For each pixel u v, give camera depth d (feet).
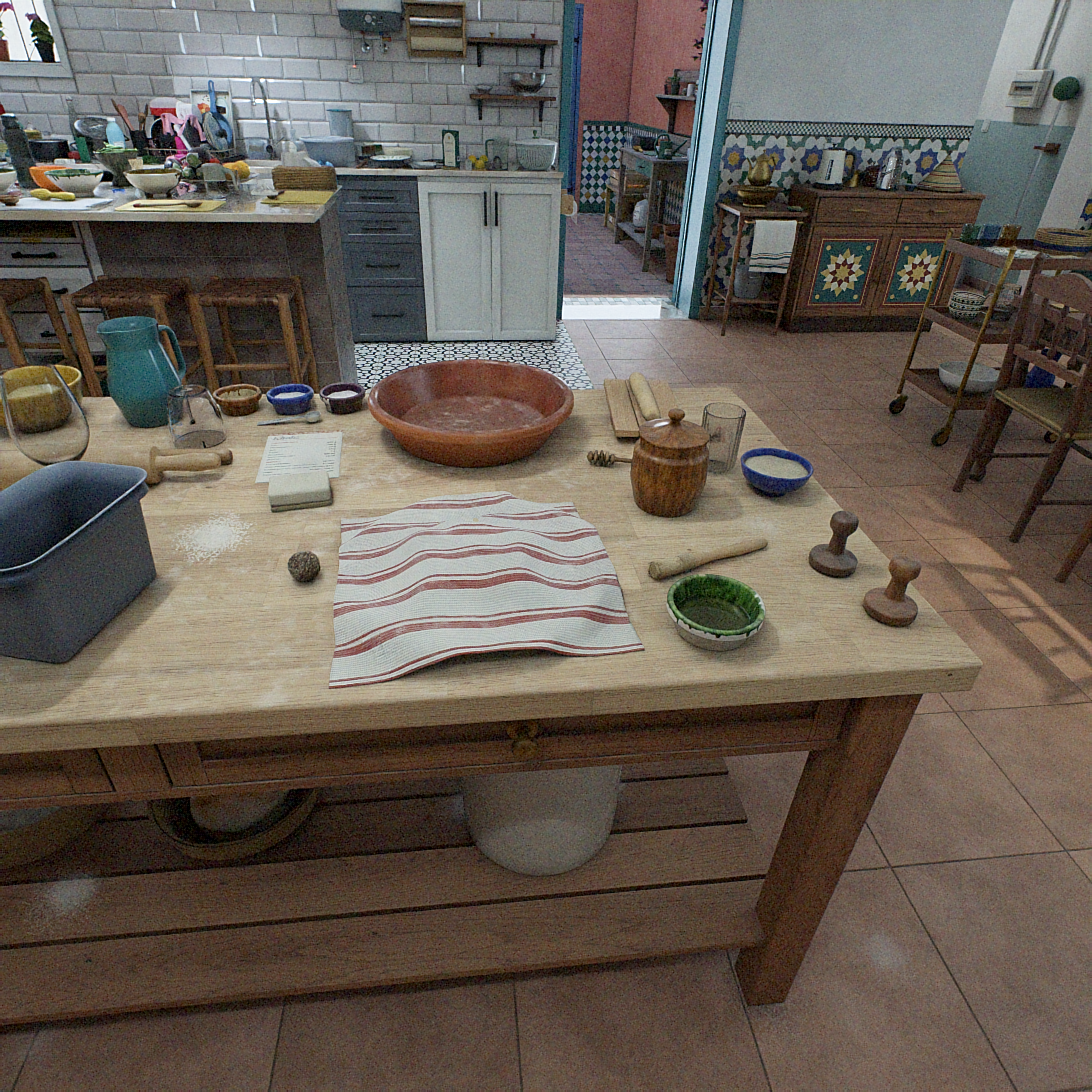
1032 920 4.581
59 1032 3.906
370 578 2.774
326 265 9.668
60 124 13.238
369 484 3.564
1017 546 8.386
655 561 2.915
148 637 2.560
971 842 5.047
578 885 4.011
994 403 8.791
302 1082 3.742
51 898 3.869
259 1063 3.808
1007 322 10.582
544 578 2.746
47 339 9.740
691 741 2.850
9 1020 3.390
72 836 4.149
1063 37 16.424
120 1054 3.826
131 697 2.314
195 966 3.595
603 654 2.540
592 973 4.236
